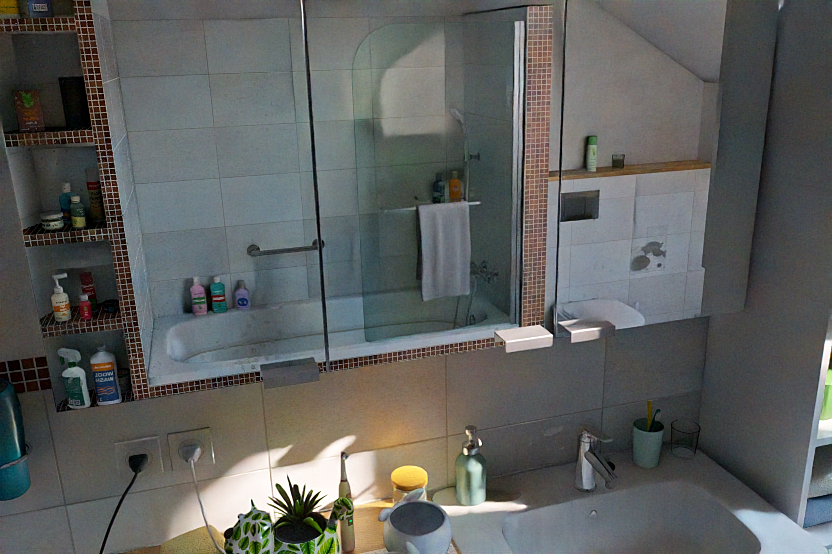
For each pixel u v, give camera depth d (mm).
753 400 1672
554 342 1675
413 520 1481
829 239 1418
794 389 1549
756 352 1645
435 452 1664
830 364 1662
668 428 1851
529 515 1609
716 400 1797
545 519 1626
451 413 1647
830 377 1598
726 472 1724
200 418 1475
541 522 1624
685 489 1695
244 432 1511
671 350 1783
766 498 1667
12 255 1294
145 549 1509
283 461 1557
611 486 1555
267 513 1293
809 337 1494
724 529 1599
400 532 1362
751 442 1694
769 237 1568
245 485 1546
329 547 1296
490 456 1713
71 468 1425
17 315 1324
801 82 1441
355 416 1577
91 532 1475
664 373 1797
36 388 1363
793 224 1501
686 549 1661
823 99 1395
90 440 1421
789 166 1494
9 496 1303
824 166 1411
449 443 1669
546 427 1737
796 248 1500
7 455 1271
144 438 1444
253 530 1256
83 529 1468
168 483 1494
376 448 1617
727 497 1630
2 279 1300
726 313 1727
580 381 1728
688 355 1803
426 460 1663
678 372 1809
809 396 1511
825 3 1367
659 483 1696
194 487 1513
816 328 1474
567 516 1644
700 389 1846
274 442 1538
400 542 1358
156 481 1485
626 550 1671
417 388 1603
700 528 1666
